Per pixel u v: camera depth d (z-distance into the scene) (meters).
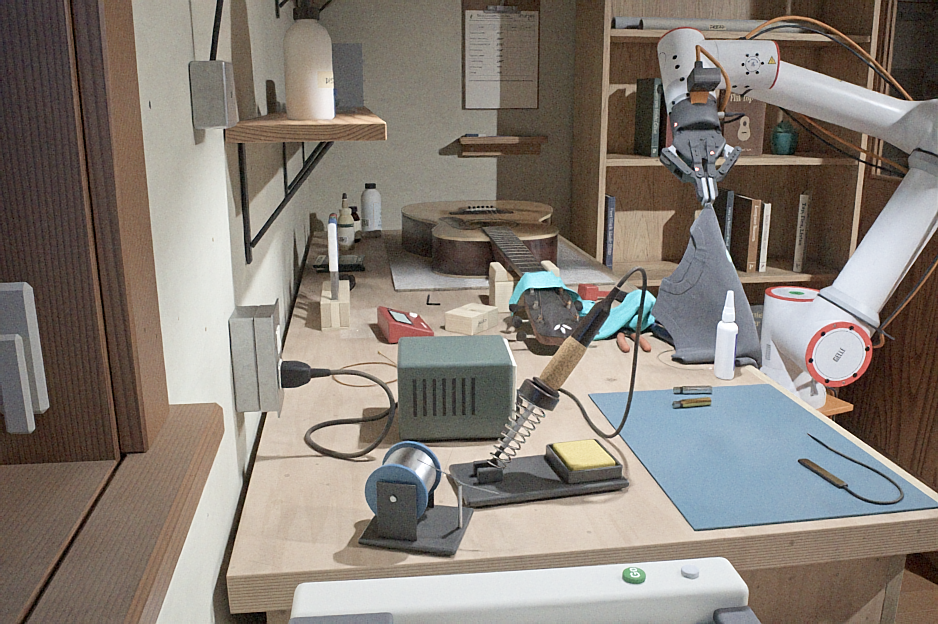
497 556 0.716
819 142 2.551
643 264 2.570
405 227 2.021
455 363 0.925
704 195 1.229
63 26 0.382
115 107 0.406
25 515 0.379
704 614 0.616
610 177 2.537
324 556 0.716
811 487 0.830
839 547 0.764
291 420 1.016
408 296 1.636
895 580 0.825
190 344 0.651
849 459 0.891
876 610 0.828
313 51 0.940
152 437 0.457
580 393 1.106
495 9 2.381
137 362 0.435
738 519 0.769
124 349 0.431
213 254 0.772
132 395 0.437
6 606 0.310
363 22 2.354
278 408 0.867
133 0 0.504
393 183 2.483
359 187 2.472
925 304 2.315
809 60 2.528
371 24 2.358
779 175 2.611
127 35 0.431
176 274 0.609
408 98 2.426
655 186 2.564
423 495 0.718
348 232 2.103
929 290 2.296
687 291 1.275
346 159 2.446
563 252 2.046
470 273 1.755
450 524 0.754
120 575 0.332
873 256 1.373
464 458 0.910
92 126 0.400
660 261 2.616
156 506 0.389
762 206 2.426
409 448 0.763
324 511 0.794
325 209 2.475
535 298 1.340
